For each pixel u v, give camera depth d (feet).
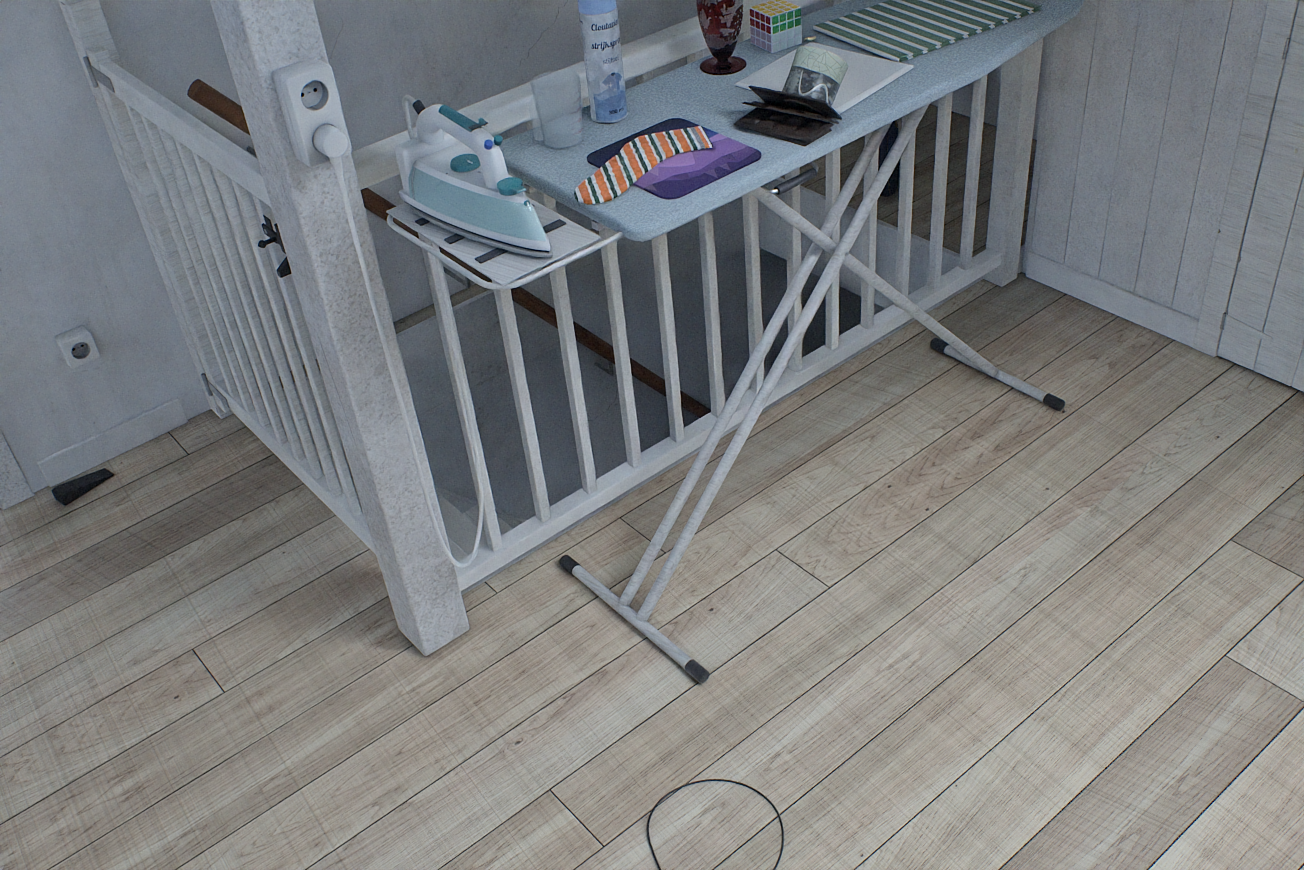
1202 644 7.102
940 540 7.943
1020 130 9.339
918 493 8.306
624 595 7.627
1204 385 8.935
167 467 9.251
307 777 6.923
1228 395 8.822
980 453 8.568
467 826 6.584
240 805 6.816
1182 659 7.031
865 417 8.990
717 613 7.618
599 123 6.287
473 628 7.698
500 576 8.037
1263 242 8.459
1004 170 9.591
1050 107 9.364
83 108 8.215
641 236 5.442
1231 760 6.489
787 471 8.600
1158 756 6.546
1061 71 9.148
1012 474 8.372
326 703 7.330
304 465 8.402
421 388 10.769
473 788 6.769
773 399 8.877
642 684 7.233
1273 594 7.347
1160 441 8.501
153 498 8.978
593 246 5.418
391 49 9.449
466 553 10.166
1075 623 7.307
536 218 5.281
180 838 6.682
